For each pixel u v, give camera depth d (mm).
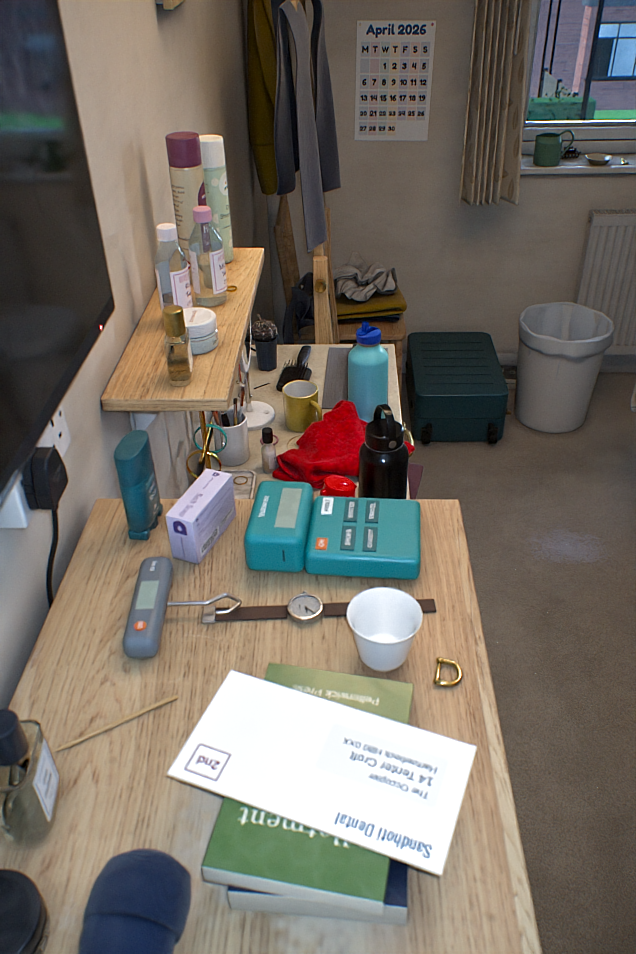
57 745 690
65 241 564
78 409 958
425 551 885
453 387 3037
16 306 481
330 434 1696
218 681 743
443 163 3059
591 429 3180
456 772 609
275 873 551
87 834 623
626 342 3383
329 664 757
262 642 781
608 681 2159
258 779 608
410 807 586
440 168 3070
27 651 806
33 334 507
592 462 2994
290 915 570
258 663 760
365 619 760
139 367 1104
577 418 3136
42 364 522
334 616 807
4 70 464
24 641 799
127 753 682
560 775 1931
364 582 847
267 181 2651
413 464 2204
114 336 1104
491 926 561
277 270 3337
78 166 591
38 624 835
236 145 2299
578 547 2604
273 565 850
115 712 717
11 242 474
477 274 3320
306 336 2918
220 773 613
